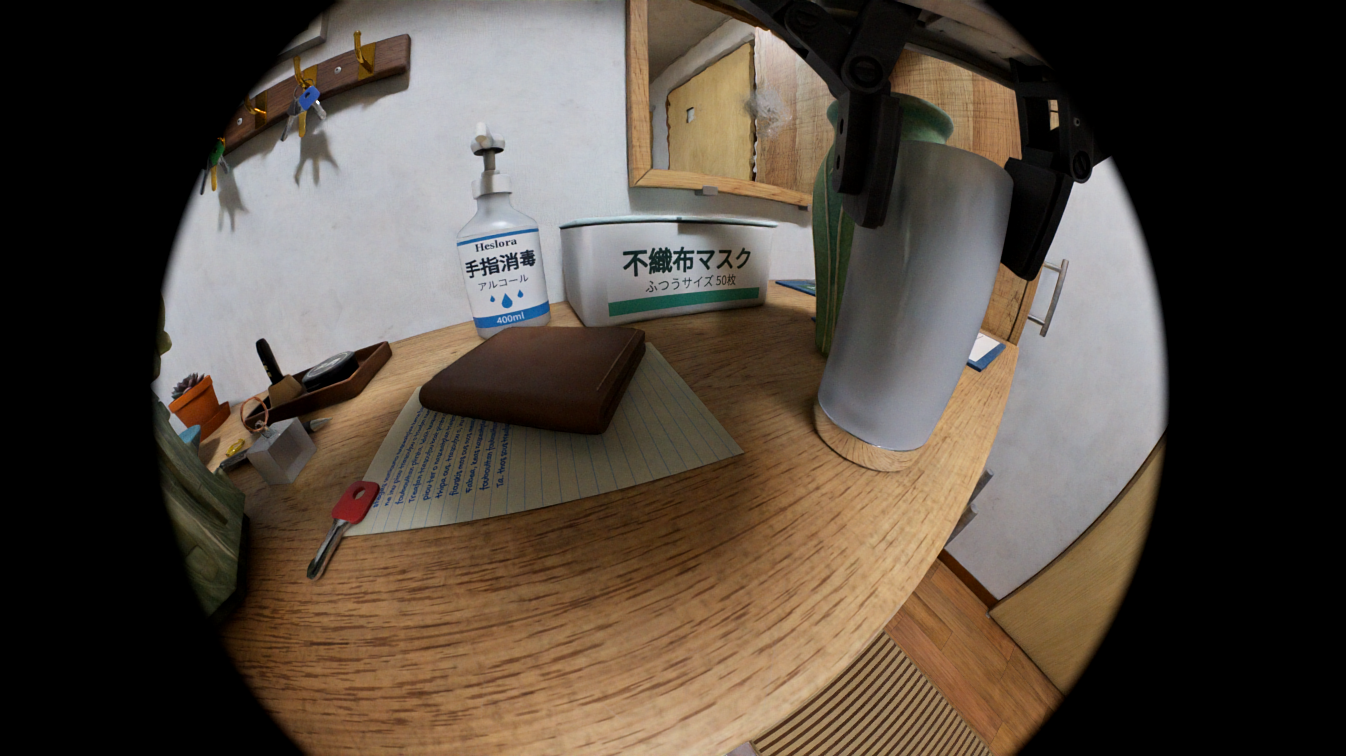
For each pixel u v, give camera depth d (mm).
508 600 64
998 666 318
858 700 444
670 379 167
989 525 578
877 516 83
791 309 302
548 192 276
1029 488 448
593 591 69
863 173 60
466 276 203
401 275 243
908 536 74
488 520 87
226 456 75
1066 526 303
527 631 57
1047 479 390
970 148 221
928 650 496
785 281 434
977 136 198
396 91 132
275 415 116
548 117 228
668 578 73
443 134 188
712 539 83
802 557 75
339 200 162
